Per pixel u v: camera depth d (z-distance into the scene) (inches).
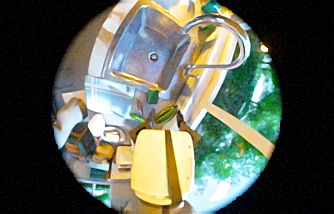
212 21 1.99
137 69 16.73
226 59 10.08
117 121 15.17
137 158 2.79
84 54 17.63
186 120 16.88
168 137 3.92
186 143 3.68
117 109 13.61
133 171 2.24
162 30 11.93
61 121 5.17
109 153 15.47
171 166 2.38
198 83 12.46
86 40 13.79
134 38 11.77
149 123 5.15
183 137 4.03
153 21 9.08
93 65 7.35
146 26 10.82
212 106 12.36
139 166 2.46
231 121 8.39
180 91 18.32
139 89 13.75
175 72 15.04
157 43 14.71
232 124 8.11
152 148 3.29
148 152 3.09
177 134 4.21
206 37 12.11
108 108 12.50
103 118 13.06
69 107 7.94
